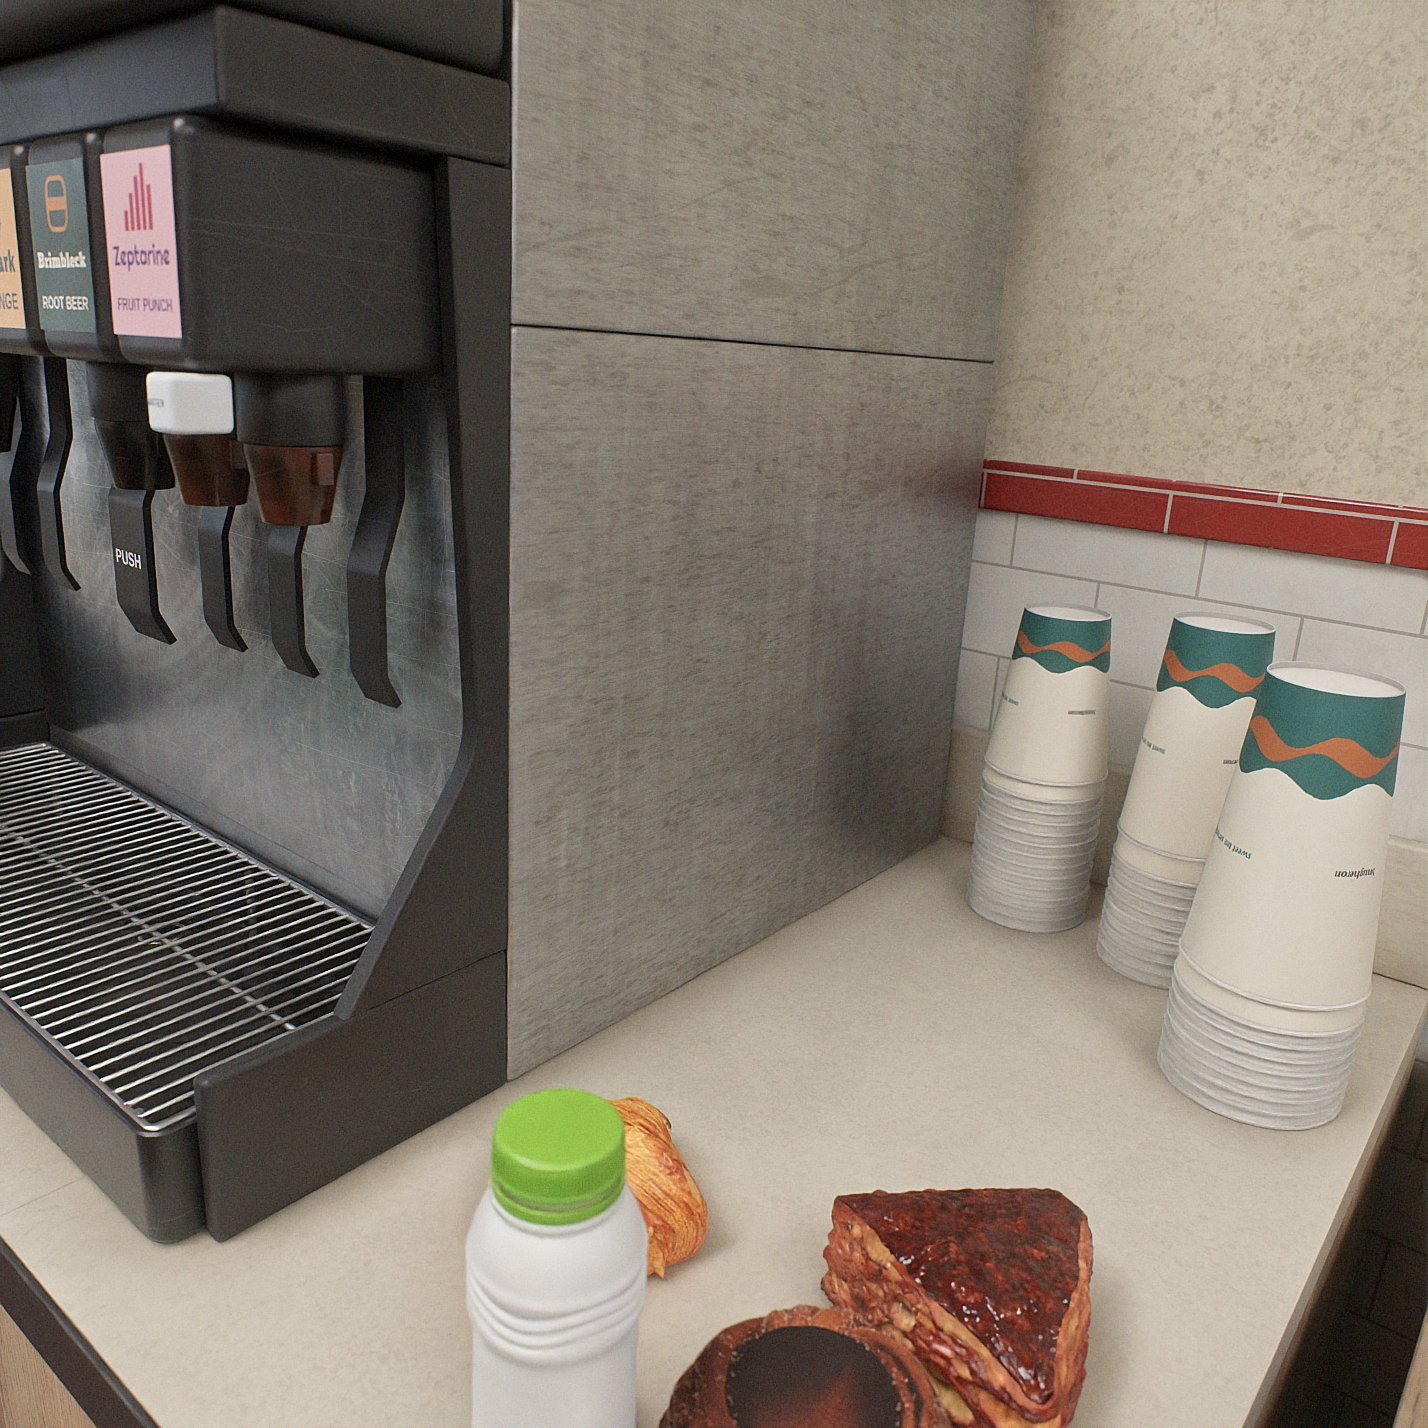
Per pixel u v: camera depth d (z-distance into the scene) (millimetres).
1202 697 740
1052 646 810
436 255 501
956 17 747
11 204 498
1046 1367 426
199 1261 506
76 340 484
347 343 478
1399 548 774
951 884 930
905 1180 586
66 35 453
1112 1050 711
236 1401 440
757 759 761
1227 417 834
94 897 697
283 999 705
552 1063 665
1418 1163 849
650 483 621
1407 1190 857
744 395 666
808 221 676
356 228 469
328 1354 464
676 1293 506
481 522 538
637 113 555
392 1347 469
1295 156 774
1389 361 764
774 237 655
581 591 599
